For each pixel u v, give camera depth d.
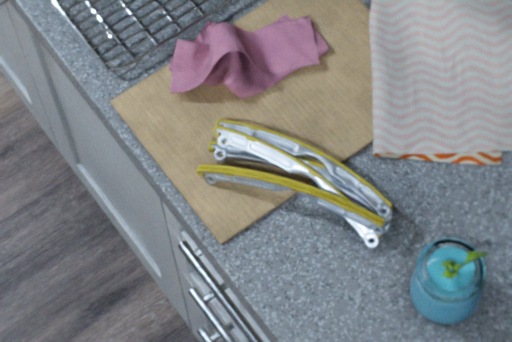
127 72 1.439
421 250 1.313
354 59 1.419
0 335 2.269
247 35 1.427
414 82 1.395
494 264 1.300
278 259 1.320
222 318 1.756
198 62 1.426
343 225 1.332
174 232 1.705
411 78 1.397
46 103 2.059
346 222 1.333
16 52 2.028
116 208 2.104
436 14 1.409
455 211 1.330
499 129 1.368
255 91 1.400
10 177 2.415
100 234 2.346
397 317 1.281
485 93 1.388
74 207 2.376
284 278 1.310
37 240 2.350
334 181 1.333
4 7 1.875
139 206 1.885
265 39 1.435
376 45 1.408
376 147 1.358
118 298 2.285
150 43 1.454
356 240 1.323
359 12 1.447
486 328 1.269
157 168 1.379
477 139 1.364
